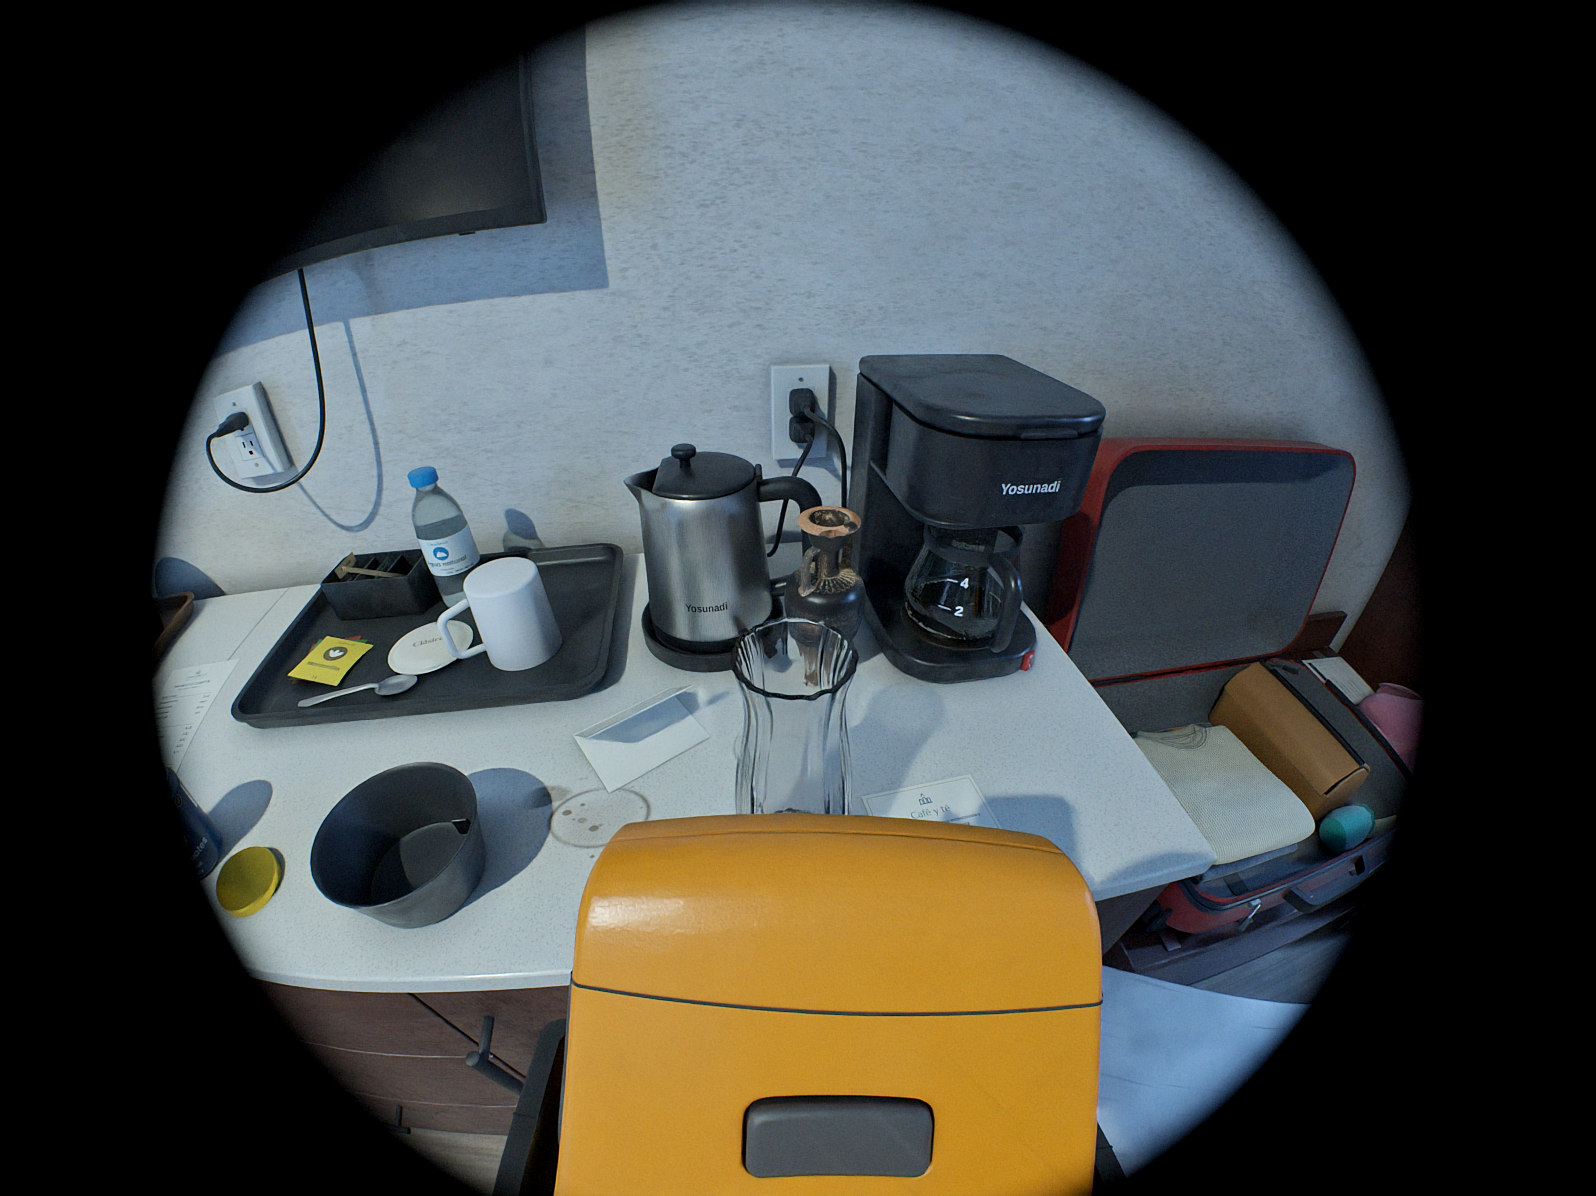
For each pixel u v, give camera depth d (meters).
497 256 0.551
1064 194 0.585
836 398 0.706
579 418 0.673
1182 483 0.829
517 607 0.536
